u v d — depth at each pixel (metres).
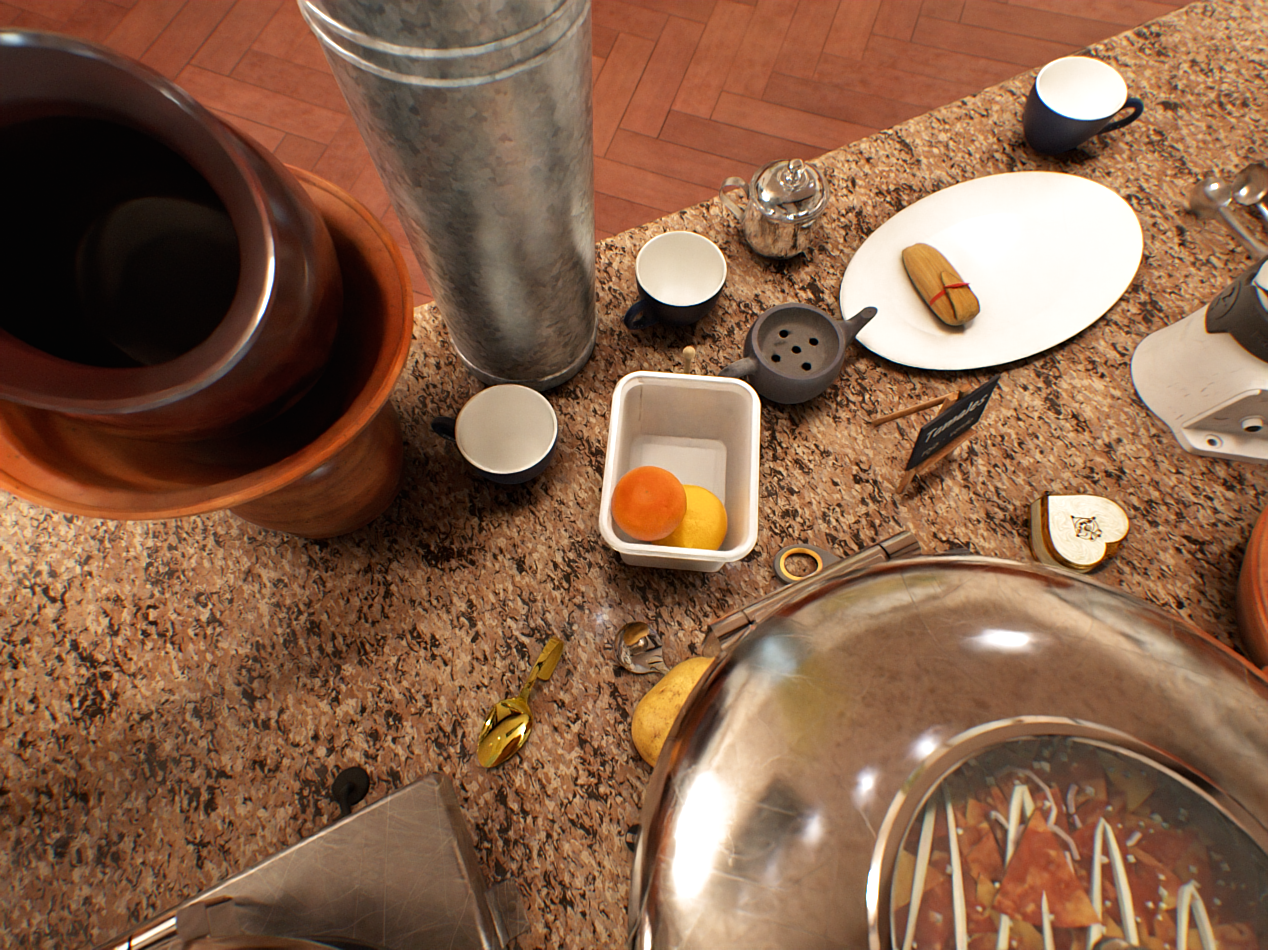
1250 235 0.871
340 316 0.536
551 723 0.675
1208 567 0.745
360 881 0.565
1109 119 0.892
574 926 0.616
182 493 0.487
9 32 0.379
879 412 0.808
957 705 0.387
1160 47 1.024
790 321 0.779
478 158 0.506
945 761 0.371
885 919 0.345
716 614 0.717
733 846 0.375
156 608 0.713
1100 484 0.778
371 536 0.743
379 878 0.565
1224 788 0.373
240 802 0.649
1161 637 0.425
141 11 2.348
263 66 2.281
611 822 0.645
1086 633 0.416
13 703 0.680
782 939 0.352
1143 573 0.741
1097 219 0.899
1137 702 0.392
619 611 0.717
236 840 0.638
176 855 0.634
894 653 0.408
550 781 0.657
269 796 0.651
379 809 0.583
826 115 2.255
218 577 0.725
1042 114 0.898
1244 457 0.784
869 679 0.400
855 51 2.357
